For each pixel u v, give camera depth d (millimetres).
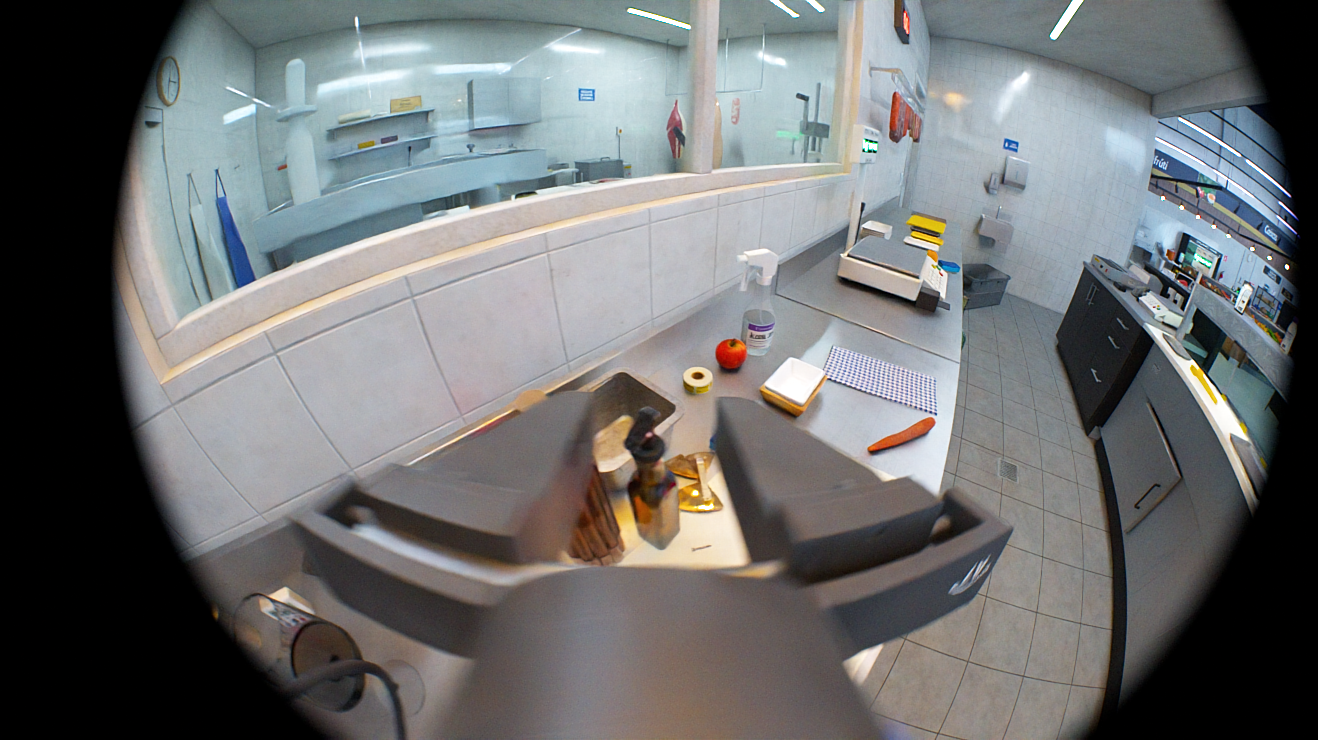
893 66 1667
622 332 627
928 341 840
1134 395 890
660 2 3150
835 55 3811
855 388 678
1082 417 1388
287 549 138
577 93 4283
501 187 3470
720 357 718
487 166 531
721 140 4901
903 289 1042
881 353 794
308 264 226
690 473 484
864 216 1781
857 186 1192
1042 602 545
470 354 398
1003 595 661
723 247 803
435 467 58
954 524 55
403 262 323
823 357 781
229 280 782
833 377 709
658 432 450
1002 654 439
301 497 188
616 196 565
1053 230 2709
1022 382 1846
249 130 1066
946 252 1621
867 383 689
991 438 1447
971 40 2614
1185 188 3177
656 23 3954
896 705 423
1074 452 1175
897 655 598
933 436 538
